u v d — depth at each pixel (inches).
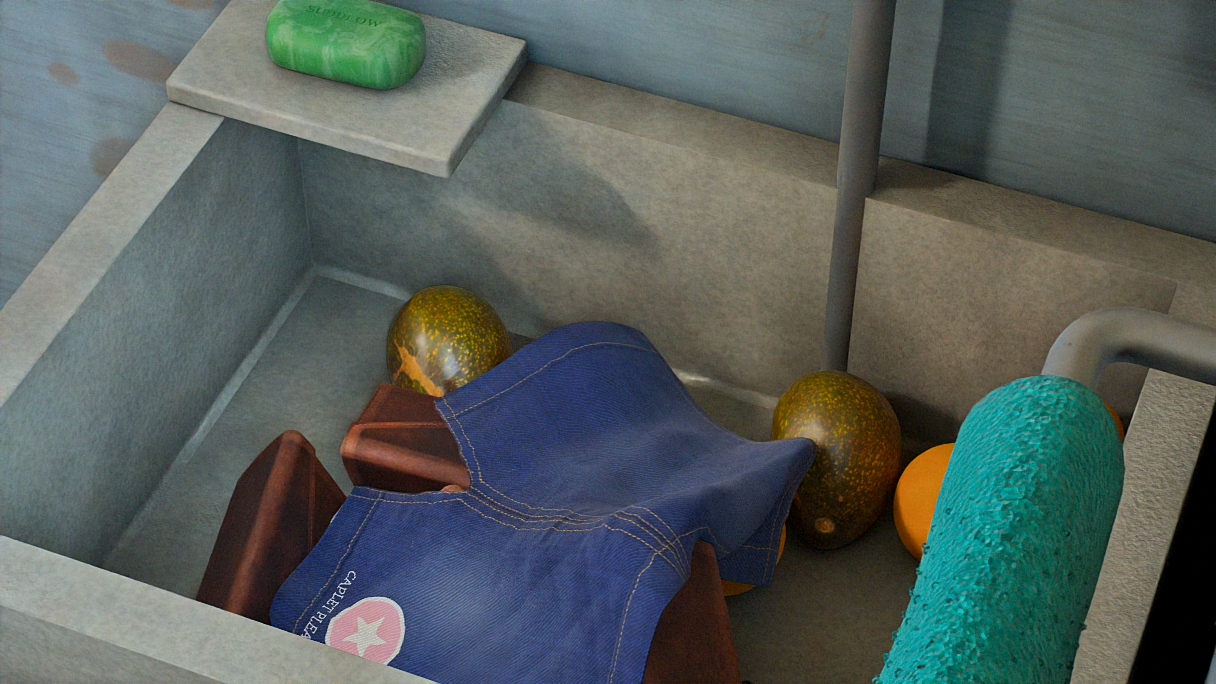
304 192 57.59
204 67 52.62
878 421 52.25
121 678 43.67
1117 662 42.66
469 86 52.22
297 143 56.45
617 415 52.87
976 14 48.37
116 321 50.29
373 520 51.77
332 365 57.10
